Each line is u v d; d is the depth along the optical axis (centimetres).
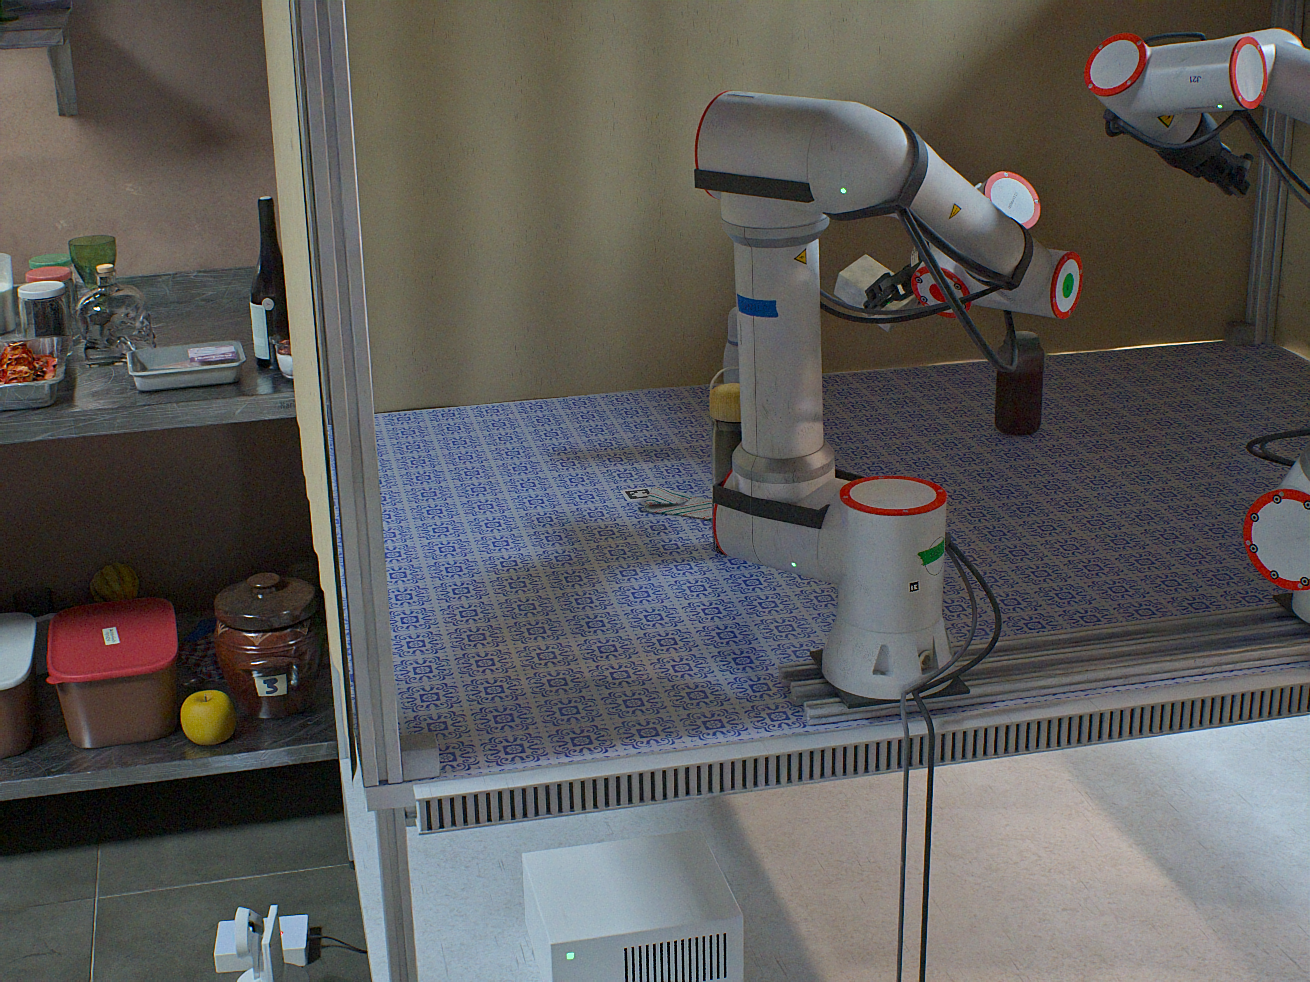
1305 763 318.0
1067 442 290.7
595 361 317.0
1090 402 309.4
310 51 167.0
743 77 306.2
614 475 280.6
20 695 331.6
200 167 367.4
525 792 194.6
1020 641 218.5
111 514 386.8
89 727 335.2
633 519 263.4
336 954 310.4
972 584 239.6
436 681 216.3
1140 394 313.0
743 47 304.5
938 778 316.3
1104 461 282.2
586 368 317.0
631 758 198.7
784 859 293.3
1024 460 283.3
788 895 283.6
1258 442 210.7
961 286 221.8
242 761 335.7
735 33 303.3
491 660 221.3
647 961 256.1
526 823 305.1
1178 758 320.8
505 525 262.2
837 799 310.4
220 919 320.7
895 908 279.6
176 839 345.9
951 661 203.4
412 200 301.4
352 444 181.3
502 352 313.2
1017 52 315.3
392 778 193.6
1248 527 207.7
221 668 345.7
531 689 213.9
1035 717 205.6
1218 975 261.6
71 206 364.0
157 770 332.4
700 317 318.6
